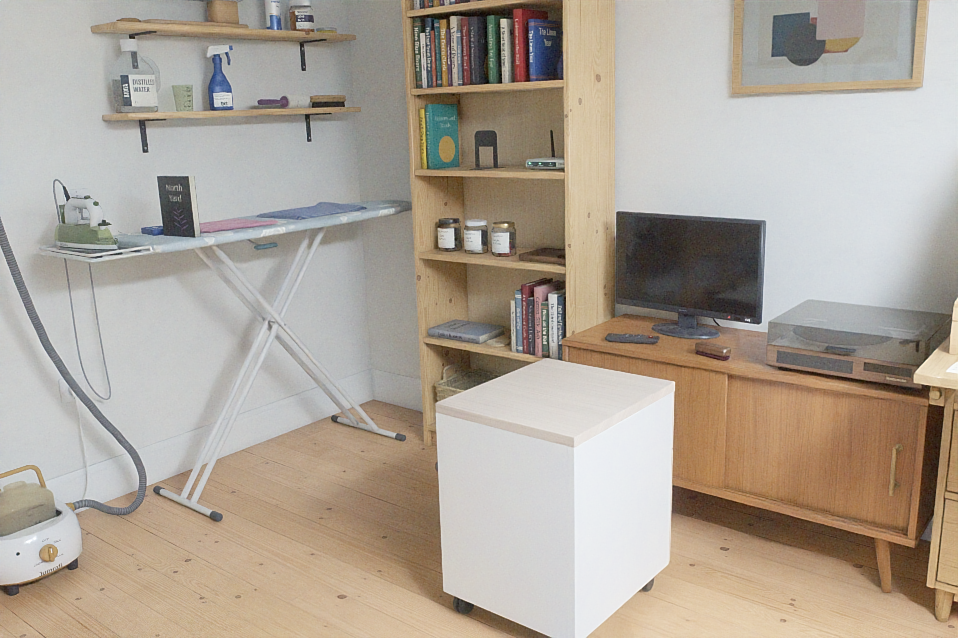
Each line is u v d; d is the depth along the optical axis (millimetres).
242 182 3221
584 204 2739
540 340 2885
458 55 2853
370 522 2712
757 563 2387
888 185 2361
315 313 3580
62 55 2648
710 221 2528
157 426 3066
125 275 2901
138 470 2858
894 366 2063
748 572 2343
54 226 2694
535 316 2877
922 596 2197
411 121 3020
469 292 3373
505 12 2908
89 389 2850
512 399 2082
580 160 2690
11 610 2283
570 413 1973
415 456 3221
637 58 2754
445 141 3074
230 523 2738
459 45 2842
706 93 2634
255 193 3273
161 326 3030
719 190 2672
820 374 2222
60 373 2624
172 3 2912
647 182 2823
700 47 2616
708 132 2656
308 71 3398
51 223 2685
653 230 2667
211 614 2236
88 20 2697
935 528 2024
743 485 2394
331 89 3500
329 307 3637
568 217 2687
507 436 1947
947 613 2076
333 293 3645
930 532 2462
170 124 2962
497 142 3137
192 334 3132
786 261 2585
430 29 2909
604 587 2018
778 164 2540
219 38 3069
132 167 2873
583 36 2619
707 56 2608
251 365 3356
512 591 2034
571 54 2580
